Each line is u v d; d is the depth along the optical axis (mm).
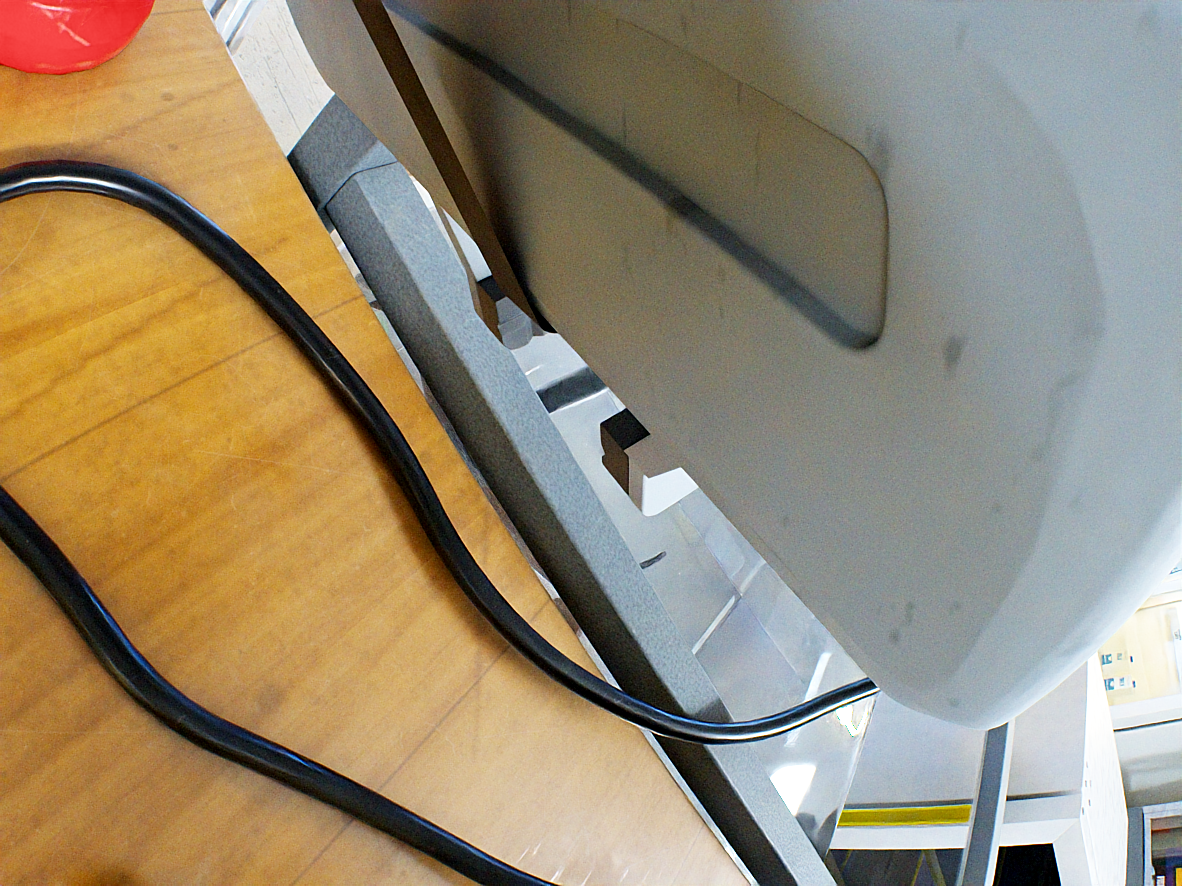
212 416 177
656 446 112
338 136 208
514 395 240
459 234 152
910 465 51
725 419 72
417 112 85
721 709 275
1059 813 669
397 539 212
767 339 60
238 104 206
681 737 247
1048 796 712
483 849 199
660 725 242
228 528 173
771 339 59
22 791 115
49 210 152
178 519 163
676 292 69
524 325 165
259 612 172
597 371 98
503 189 93
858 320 52
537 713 231
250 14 554
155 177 178
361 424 213
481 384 230
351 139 206
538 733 229
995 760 567
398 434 212
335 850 166
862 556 62
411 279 222
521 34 73
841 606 70
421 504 212
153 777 138
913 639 61
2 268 140
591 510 252
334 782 164
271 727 165
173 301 176
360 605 196
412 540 216
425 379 241
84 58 157
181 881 134
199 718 145
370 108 131
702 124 56
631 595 255
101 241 162
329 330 213
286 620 178
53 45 144
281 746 160
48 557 129
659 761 267
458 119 94
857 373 52
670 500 142
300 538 188
